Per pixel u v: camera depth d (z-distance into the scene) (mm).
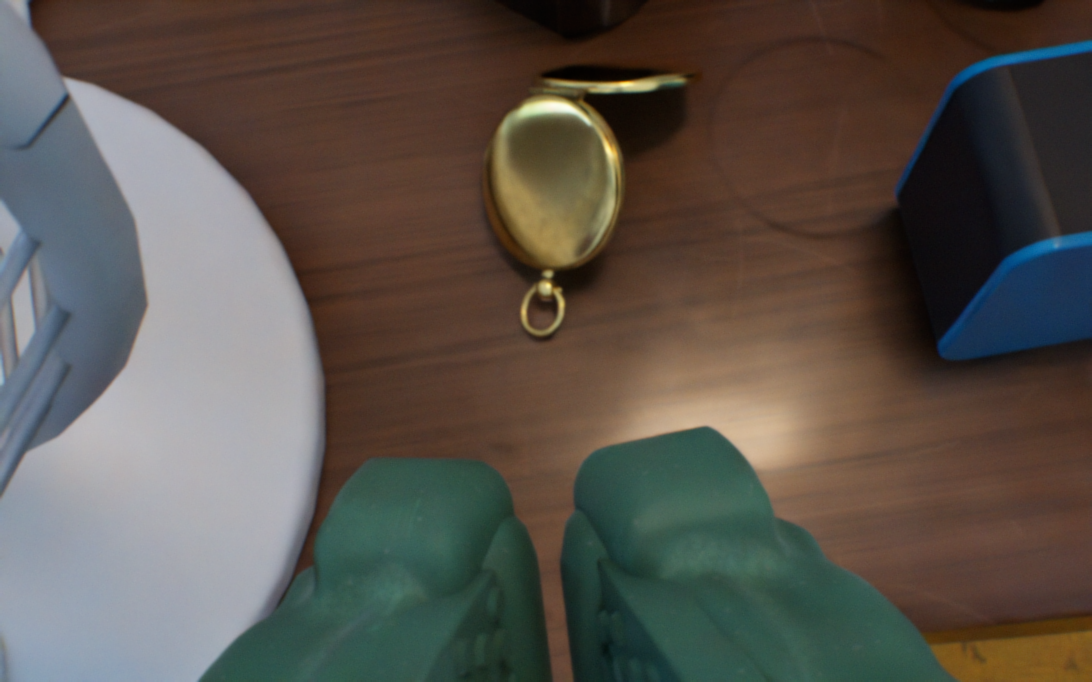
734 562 117
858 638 107
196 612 287
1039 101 266
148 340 297
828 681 103
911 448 314
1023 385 318
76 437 286
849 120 340
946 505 310
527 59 347
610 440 315
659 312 325
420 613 115
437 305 326
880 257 329
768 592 114
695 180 336
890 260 328
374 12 351
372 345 323
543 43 348
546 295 319
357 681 106
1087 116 264
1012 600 303
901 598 303
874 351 321
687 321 324
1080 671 271
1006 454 313
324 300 327
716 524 117
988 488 311
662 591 114
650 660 109
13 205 90
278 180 337
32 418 119
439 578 117
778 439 315
